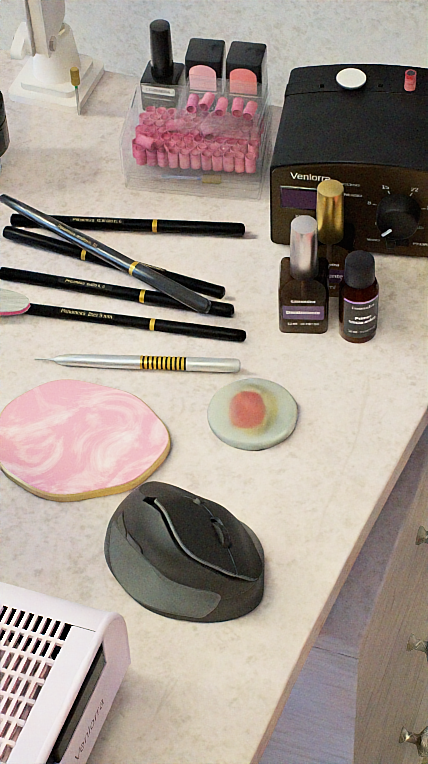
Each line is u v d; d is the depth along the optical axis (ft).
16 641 3.056
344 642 3.936
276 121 4.373
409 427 3.714
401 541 4.159
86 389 3.779
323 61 5.447
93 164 4.289
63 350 3.889
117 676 3.211
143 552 3.350
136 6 5.524
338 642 3.941
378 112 3.954
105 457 3.654
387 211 3.865
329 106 3.988
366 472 3.638
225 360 3.807
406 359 3.840
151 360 3.821
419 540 4.462
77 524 3.573
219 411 3.728
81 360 3.835
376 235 3.991
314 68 4.093
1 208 4.196
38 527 3.571
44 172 4.276
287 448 3.686
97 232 4.132
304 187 3.920
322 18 5.331
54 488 3.604
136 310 3.962
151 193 4.215
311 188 3.918
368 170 3.854
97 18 5.609
